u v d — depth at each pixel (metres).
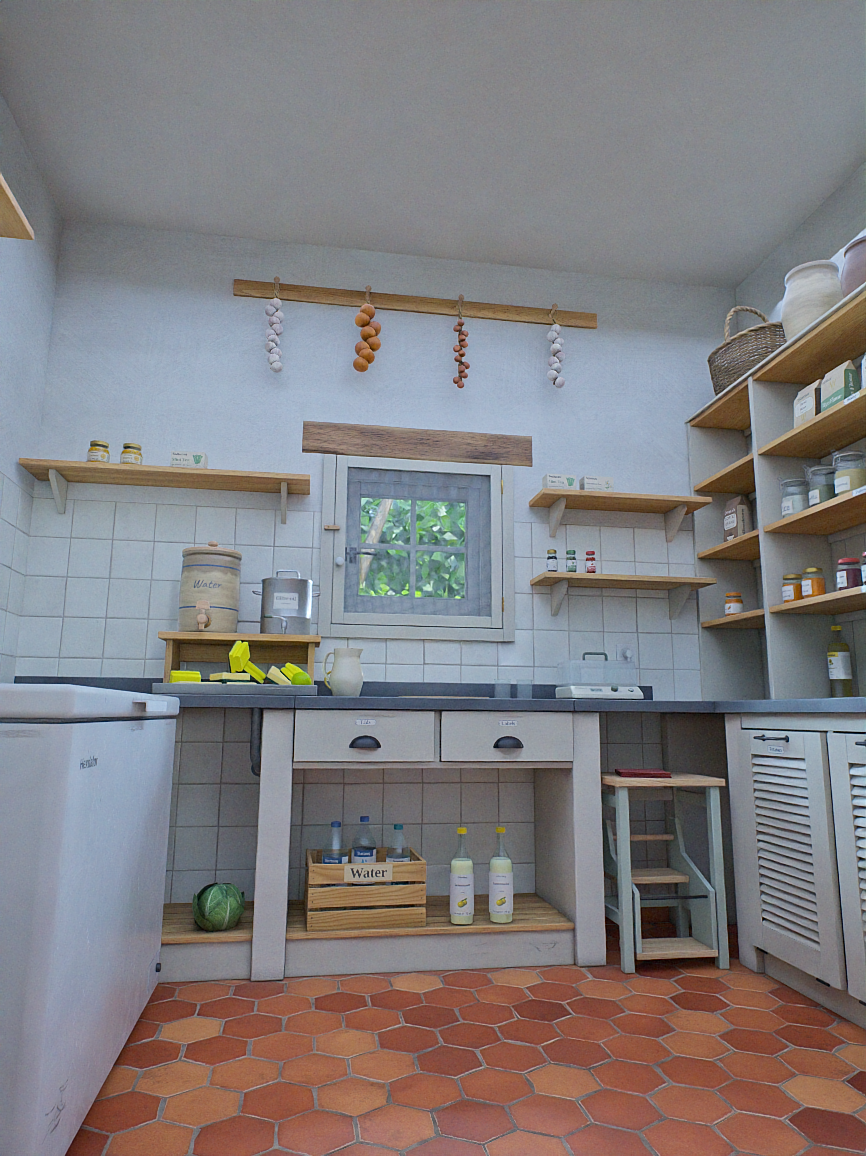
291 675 2.615
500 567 3.172
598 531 3.291
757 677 3.255
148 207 3.083
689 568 3.329
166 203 3.058
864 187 2.787
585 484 3.139
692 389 3.495
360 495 3.321
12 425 2.716
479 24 2.251
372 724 2.506
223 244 3.253
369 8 2.203
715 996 2.245
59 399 3.025
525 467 3.293
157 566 2.967
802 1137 1.498
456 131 2.665
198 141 2.723
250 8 2.207
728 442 3.436
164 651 2.915
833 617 2.817
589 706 2.622
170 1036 1.936
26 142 2.736
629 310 3.516
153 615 2.932
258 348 3.195
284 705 2.459
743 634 3.280
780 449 2.828
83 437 3.013
